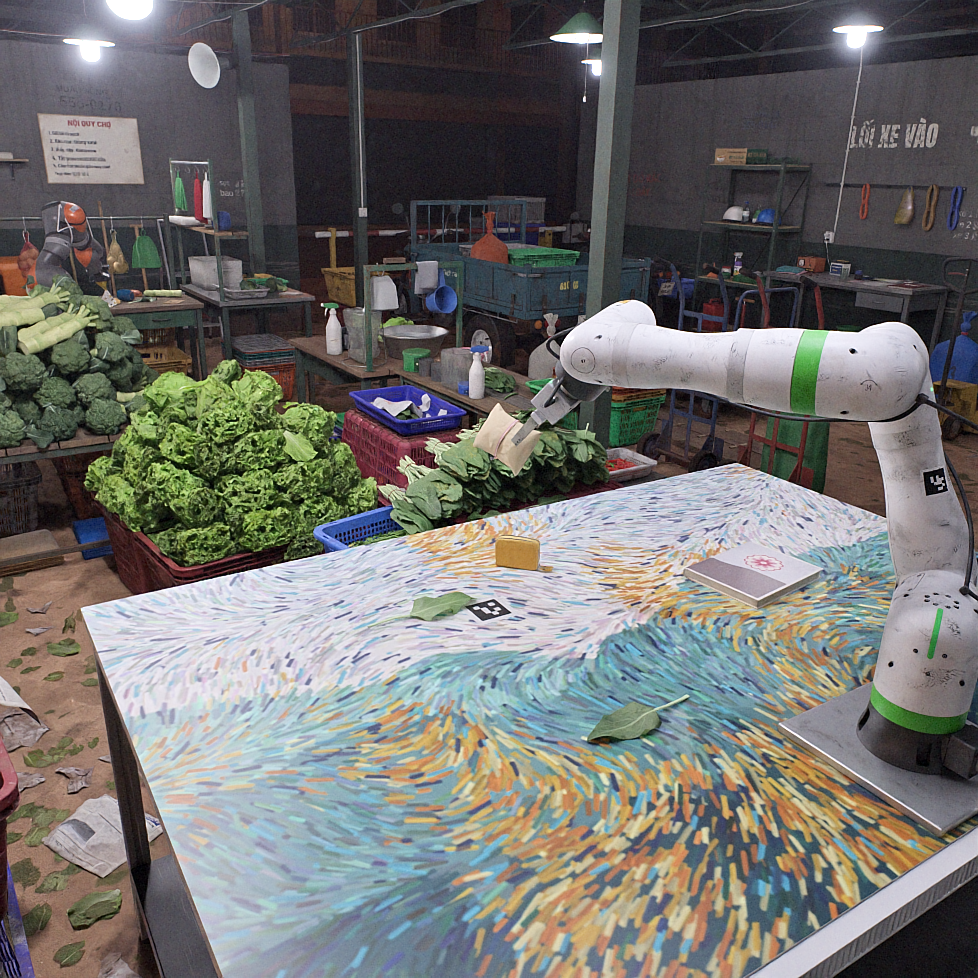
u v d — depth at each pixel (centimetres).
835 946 103.0
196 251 855.9
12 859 226.5
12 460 357.9
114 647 161.3
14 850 229.4
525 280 642.7
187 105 811.8
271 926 103.5
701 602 183.1
